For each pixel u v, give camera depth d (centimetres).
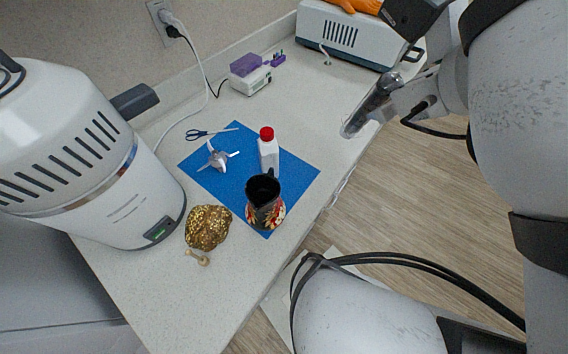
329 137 66.0
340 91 79.5
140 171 35.2
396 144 181.4
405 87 21.2
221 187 55.8
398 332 12.5
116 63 55.4
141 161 35.4
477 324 14.1
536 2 8.7
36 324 29.8
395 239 135.2
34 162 22.1
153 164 39.4
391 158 172.7
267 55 95.2
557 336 8.0
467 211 145.7
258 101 76.5
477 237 135.4
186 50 68.7
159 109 69.9
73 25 45.6
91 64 51.5
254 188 41.9
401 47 74.4
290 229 49.3
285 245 47.2
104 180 29.6
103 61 53.0
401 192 154.6
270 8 88.3
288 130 67.9
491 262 126.8
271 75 86.0
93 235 35.6
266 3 85.2
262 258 45.7
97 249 47.1
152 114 68.8
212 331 38.5
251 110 73.7
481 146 9.7
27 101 21.7
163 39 61.0
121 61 56.1
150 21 56.6
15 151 20.7
